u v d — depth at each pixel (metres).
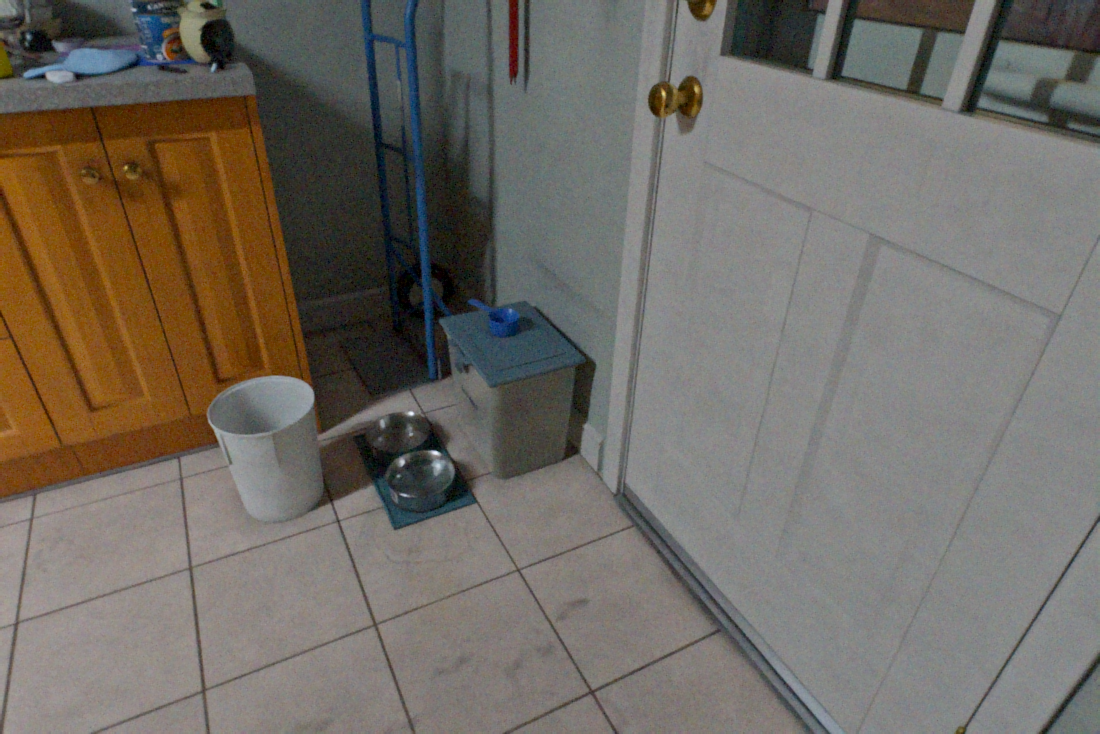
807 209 0.968
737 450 1.242
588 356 1.663
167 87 1.272
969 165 0.748
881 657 1.042
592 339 1.624
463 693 1.239
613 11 1.251
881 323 0.901
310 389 1.559
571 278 1.646
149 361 1.544
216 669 1.269
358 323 2.354
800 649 1.204
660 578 1.466
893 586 0.990
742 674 1.282
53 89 1.197
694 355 1.287
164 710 1.202
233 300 1.564
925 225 0.810
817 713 1.199
